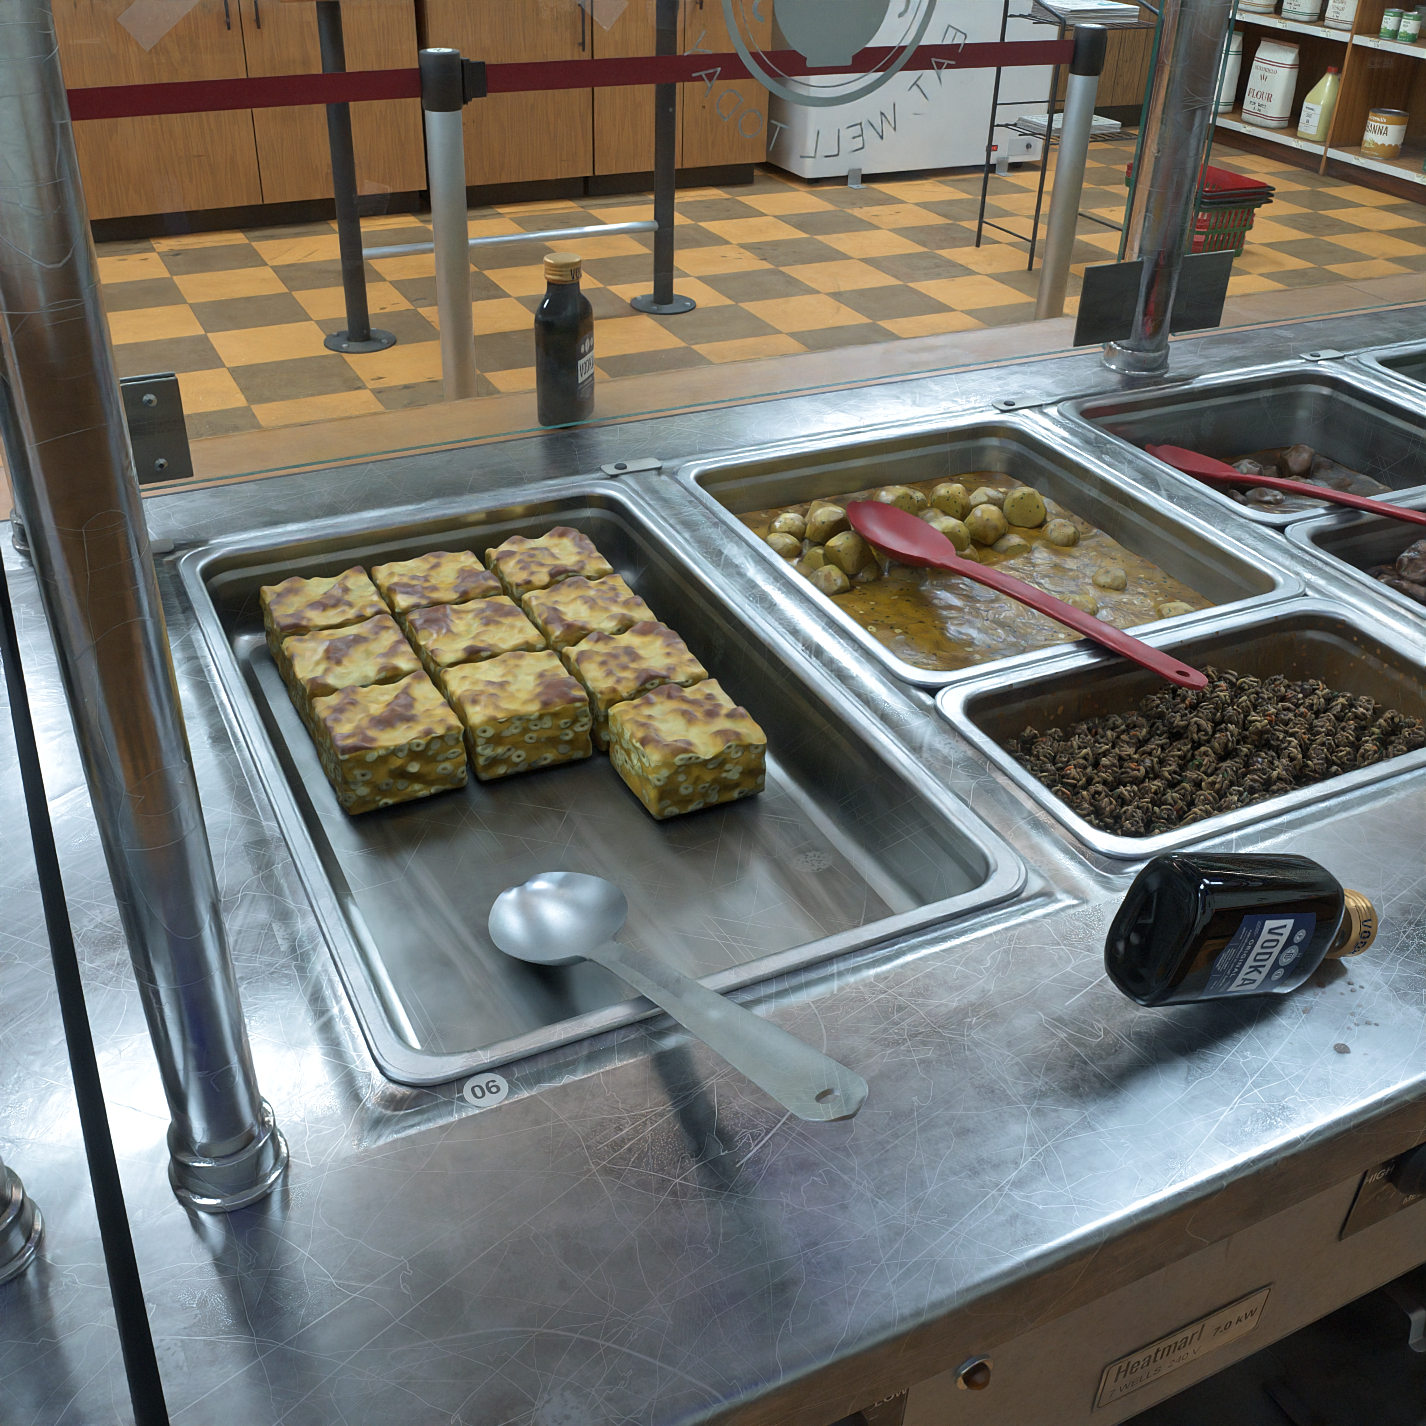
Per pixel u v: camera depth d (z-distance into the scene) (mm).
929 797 765
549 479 1096
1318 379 1361
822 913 780
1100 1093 596
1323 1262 755
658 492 1082
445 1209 539
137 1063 594
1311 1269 752
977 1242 533
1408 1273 1364
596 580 1010
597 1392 479
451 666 904
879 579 1060
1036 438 1195
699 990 602
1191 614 941
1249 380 1333
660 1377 484
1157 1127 582
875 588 1048
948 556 1018
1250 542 1041
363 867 801
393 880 792
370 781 827
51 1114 570
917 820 776
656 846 824
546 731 865
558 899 770
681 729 844
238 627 996
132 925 469
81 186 360
